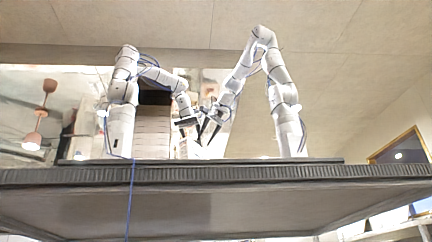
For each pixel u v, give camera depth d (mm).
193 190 852
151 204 1136
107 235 1758
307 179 874
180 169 837
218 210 1298
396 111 3401
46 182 775
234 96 1556
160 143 2470
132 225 1510
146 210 1223
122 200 1062
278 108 1072
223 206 1234
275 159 933
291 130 1015
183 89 1539
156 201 1099
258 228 1837
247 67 1479
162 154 2422
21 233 1319
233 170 855
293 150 973
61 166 852
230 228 1772
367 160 3926
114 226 1509
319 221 1735
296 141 992
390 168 914
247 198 1135
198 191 875
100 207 1137
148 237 1899
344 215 1603
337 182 913
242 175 849
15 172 781
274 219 1583
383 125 3626
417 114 3091
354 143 4255
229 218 1482
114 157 891
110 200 1053
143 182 812
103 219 1340
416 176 914
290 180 873
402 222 2468
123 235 1791
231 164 915
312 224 1823
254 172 857
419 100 3065
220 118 1554
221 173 845
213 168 850
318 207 1368
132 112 1008
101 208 1152
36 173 786
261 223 1674
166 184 859
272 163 932
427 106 2964
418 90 3079
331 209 1430
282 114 1056
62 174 792
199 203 1163
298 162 942
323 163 952
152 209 1213
